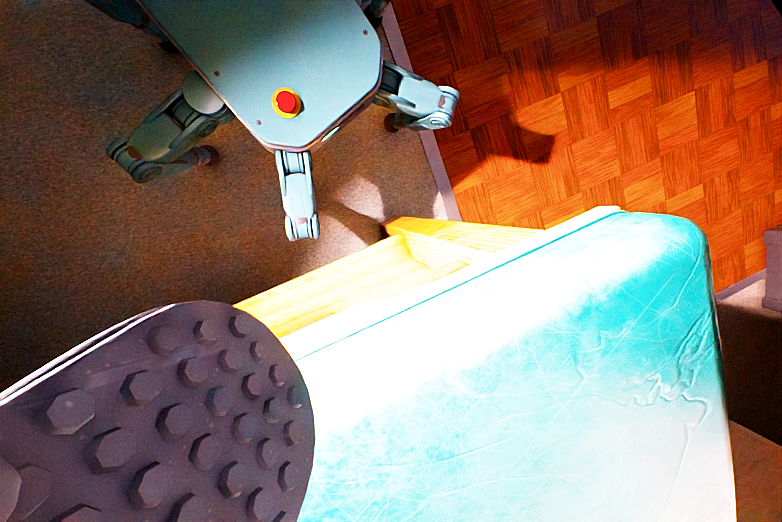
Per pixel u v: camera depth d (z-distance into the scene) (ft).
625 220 0.638
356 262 1.953
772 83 3.297
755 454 1.277
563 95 2.873
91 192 2.317
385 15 2.444
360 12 1.652
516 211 3.023
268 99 1.652
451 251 1.167
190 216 2.477
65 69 2.146
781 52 3.245
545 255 0.630
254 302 1.881
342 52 1.674
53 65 2.130
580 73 2.862
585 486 0.611
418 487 0.531
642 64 2.963
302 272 2.742
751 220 3.631
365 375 0.505
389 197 2.755
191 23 1.523
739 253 3.702
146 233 2.441
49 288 2.394
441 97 1.900
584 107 2.938
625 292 0.537
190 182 2.427
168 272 2.530
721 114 3.250
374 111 2.582
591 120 2.980
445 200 2.852
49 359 2.496
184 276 2.560
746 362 4.126
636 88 3.002
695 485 0.682
